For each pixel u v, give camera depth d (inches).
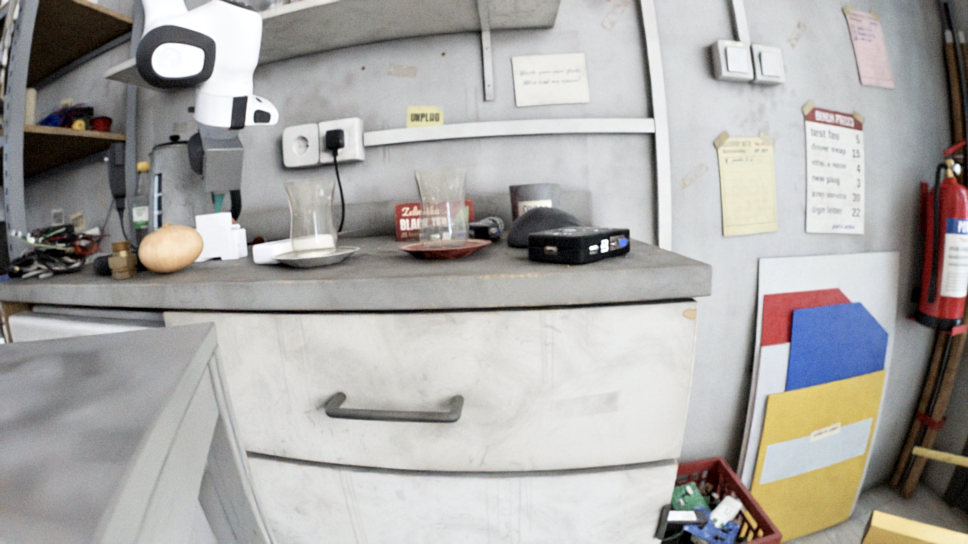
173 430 5.38
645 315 13.06
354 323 13.96
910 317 29.30
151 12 16.79
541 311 13.35
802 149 29.12
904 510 26.86
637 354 13.28
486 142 31.71
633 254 15.86
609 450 13.88
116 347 7.74
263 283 13.96
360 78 31.74
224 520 9.27
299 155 31.35
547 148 31.37
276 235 33.48
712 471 32.32
